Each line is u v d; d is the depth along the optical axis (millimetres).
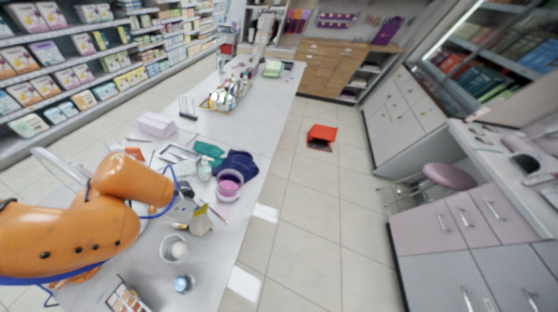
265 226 1479
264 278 1217
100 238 165
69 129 2406
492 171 913
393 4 2114
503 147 1031
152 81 3475
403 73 2043
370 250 1340
